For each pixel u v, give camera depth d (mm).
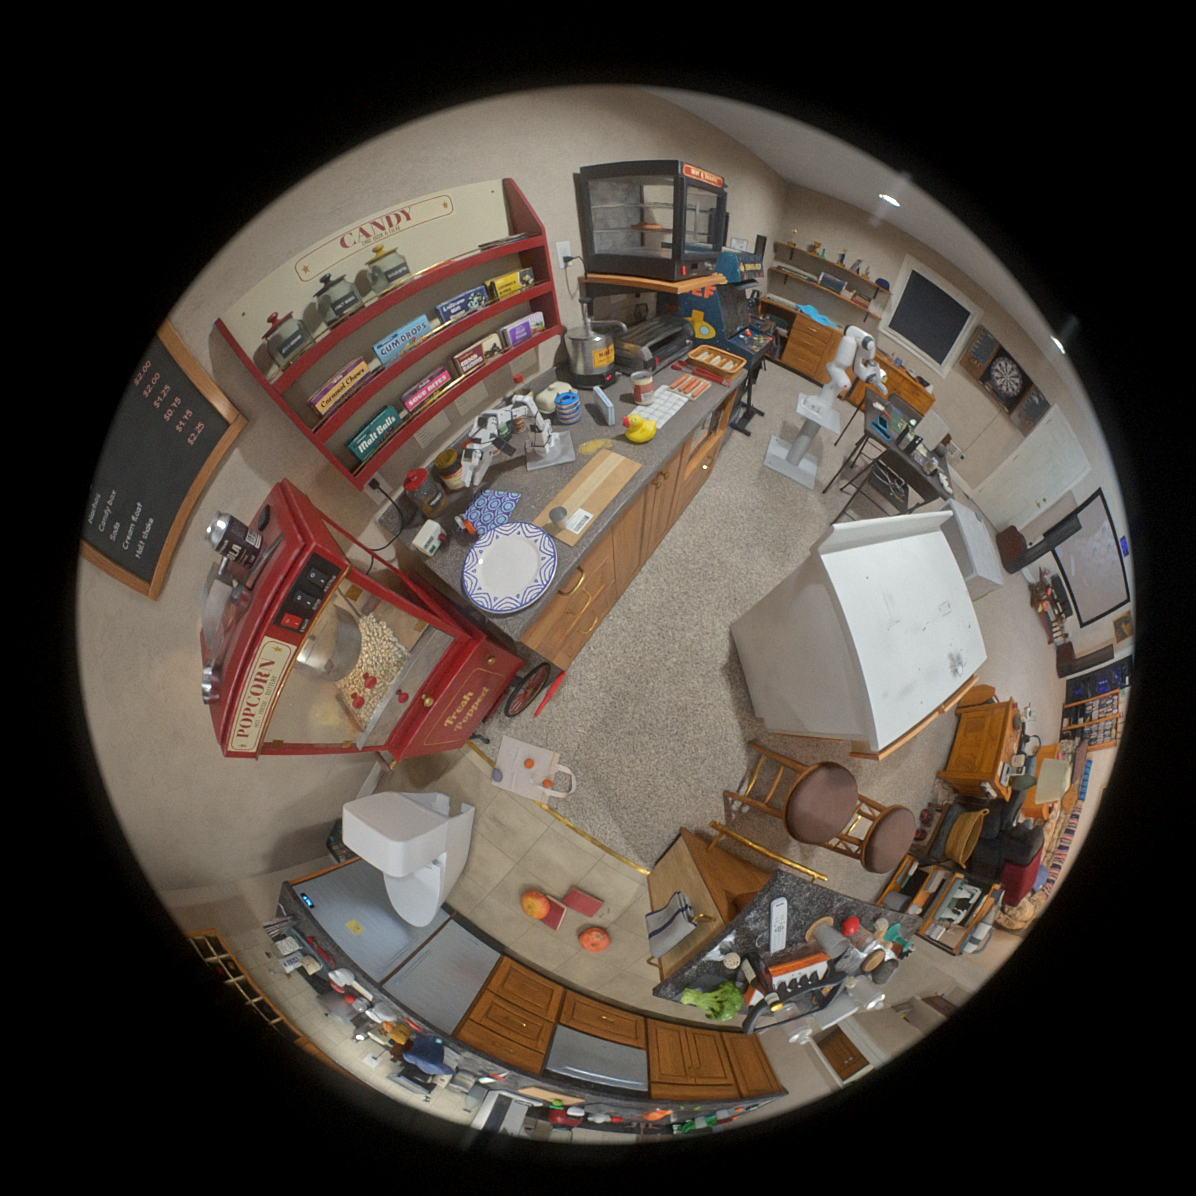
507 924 1151
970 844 566
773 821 1282
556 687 1536
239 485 319
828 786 773
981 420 1095
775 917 447
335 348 338
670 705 1531
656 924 648
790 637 1042
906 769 1236
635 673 1594
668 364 1088
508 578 779
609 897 1212
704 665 1582
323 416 392
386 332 416
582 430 954
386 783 1447
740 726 1468
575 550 805
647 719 1518
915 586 704
